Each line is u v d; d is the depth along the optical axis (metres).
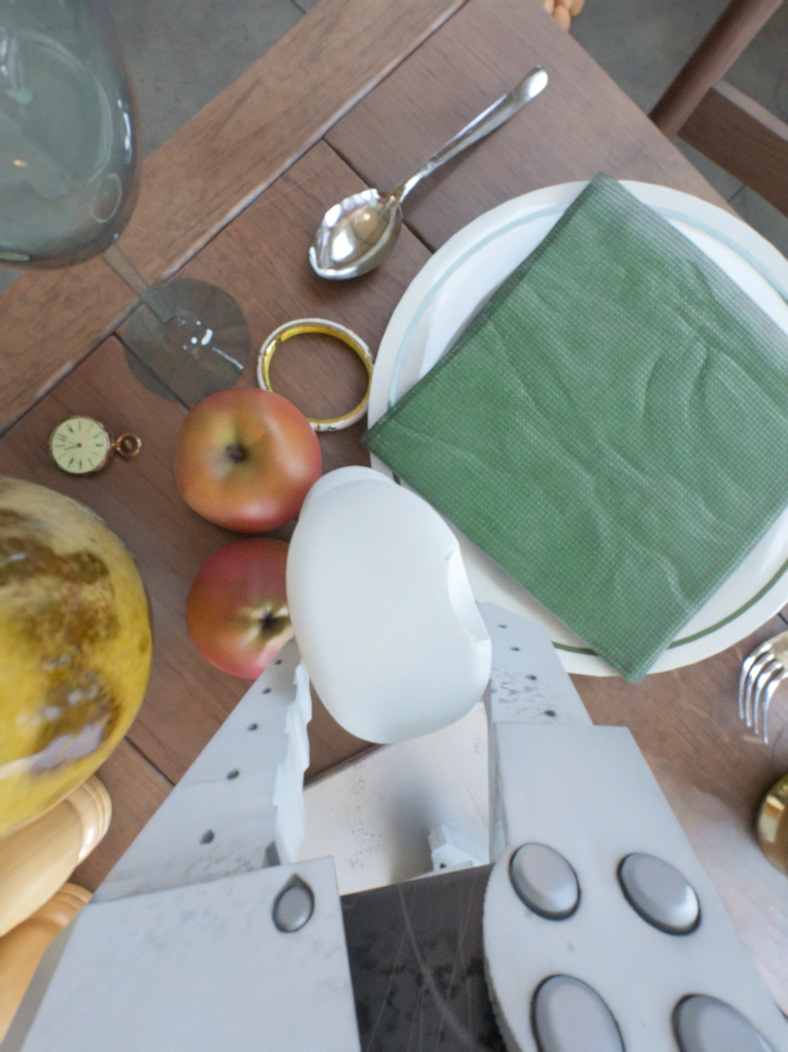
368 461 0.239
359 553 0.068
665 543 0.214
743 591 0.225
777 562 0.226
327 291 0.239
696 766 0.245
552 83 0.245
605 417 0.214
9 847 0.179
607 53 1.024
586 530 0.212
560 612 0.210
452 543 0.070
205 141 0.237
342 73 0.240
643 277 0.215
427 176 0.242
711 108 0.384
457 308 0.222
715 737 0.246
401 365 0.218
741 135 0.387
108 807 0.228
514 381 0.213
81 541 0.158
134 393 0.234
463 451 0.210
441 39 0.243
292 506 0.187
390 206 0.229
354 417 0.231
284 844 0.060
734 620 0.223
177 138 0.236
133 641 0.165
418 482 0.208
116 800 0.231
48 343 0.232
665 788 0.244
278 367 0.237
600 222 0.216
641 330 0.215
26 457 0.231
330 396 0.238
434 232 0.241
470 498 0.209
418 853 0.228
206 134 0.237
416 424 0.209
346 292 0.239
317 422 0.230
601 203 0.217
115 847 0.231
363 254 0.237
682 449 0.215
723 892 0.245
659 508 0.214
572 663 0.218
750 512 0.217
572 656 0.219
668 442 0.215
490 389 0.212
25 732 0.124
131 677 0.164
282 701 0.081
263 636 0.170
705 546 0.216
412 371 0.219
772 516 0.218
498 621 0.101
